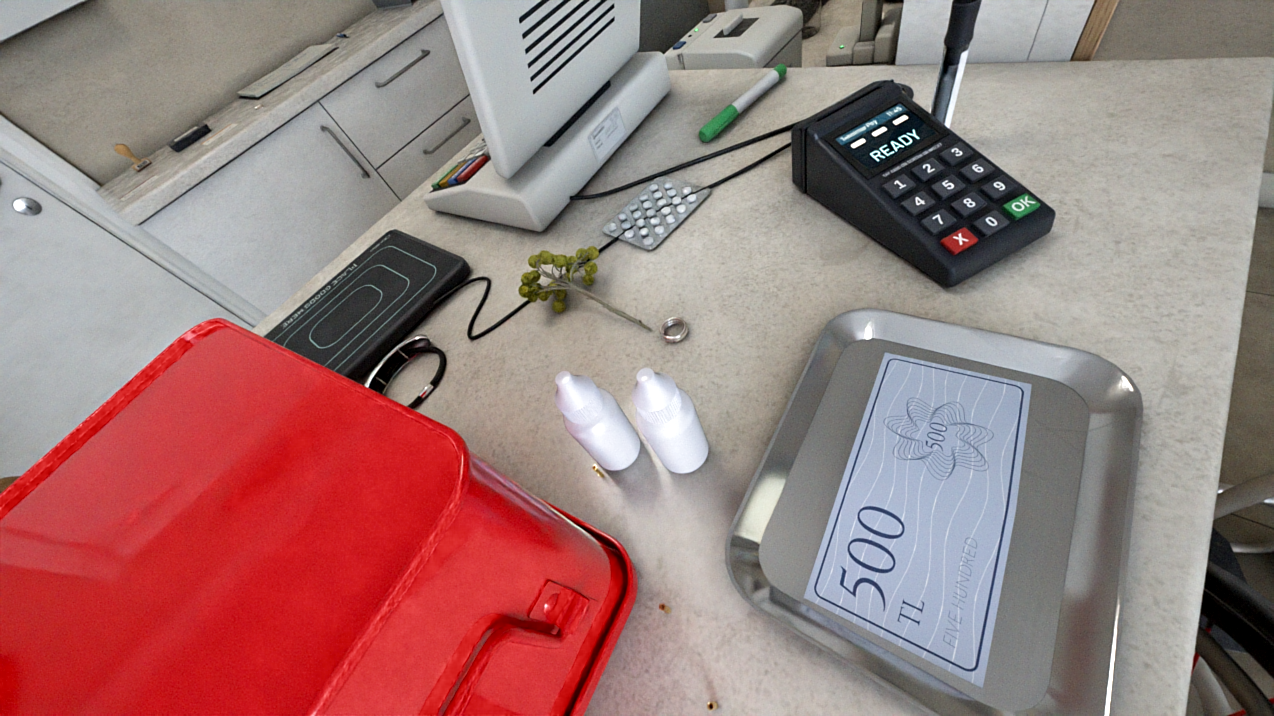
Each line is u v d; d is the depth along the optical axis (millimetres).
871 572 215
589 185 508
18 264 1272
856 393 271
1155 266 265
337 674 103
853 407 266
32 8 1106
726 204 416
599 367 348
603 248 429
